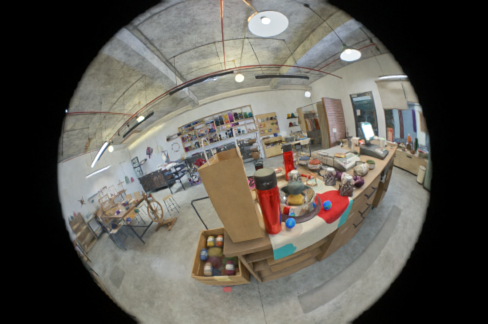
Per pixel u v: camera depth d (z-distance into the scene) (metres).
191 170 3.954
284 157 0.611
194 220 1.815
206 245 0.965
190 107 3.663
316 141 5.015
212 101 3.916
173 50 0.824
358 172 0.396
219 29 0.689
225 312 0.323
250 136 4.623
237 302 0.439
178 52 0.944
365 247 0.407
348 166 0.499
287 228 0.336
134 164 4.172
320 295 0.281
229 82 3.100
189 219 1.865
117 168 2.950
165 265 0.817
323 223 0.300
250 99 4.121
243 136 4.592
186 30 0.476
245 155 4.415
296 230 0.312
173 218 1.961
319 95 3.594
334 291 0.238
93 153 1.310
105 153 2.126
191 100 3.022
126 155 3.716
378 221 0.504
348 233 0.493
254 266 0.497
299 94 4.179
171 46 0.696
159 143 4.167
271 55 1.744
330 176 0.458
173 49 0.798
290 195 0.457
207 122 4.070
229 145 4.253
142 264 0.695
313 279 0.476
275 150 4.520
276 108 4.342
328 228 0.322
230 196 0.287
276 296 0.444
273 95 4.137
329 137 3.023
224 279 0.497
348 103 2.285
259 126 4.435
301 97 4.235
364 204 0.405
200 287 0.596
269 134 4.650
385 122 1.017
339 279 0.322
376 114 1.270
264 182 0.261
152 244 1.177
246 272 0.632
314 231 0.305
